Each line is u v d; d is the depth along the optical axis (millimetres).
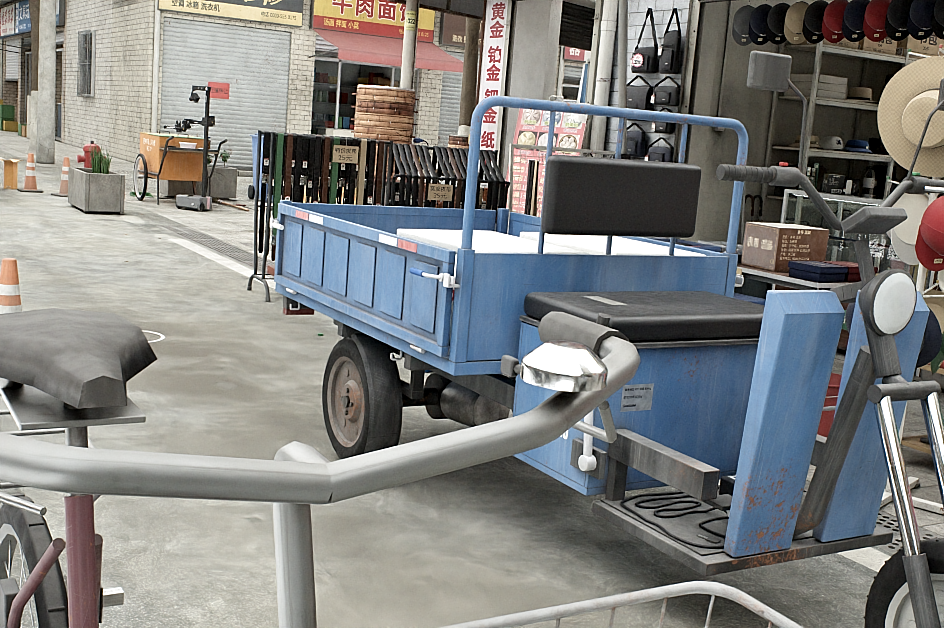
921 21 6359
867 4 6737
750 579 3134
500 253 3048
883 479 2682
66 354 1077
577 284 3197
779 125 8597
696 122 3311
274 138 6942
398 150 7652
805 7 7158
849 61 8851
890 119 3782
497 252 3091
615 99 8487
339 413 3943
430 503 3548
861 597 3070
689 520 2715
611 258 3242
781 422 2437
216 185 14363
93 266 7926
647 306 2938
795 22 7172
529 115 8908
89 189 11366
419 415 4604
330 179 7178
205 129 12577
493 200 7567
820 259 4533
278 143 6952
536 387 2993
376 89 9562
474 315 3040
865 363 2425
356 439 3776
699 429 2960
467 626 510
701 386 2935
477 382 3370
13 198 12426
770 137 8522
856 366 2444
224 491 534
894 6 6497
